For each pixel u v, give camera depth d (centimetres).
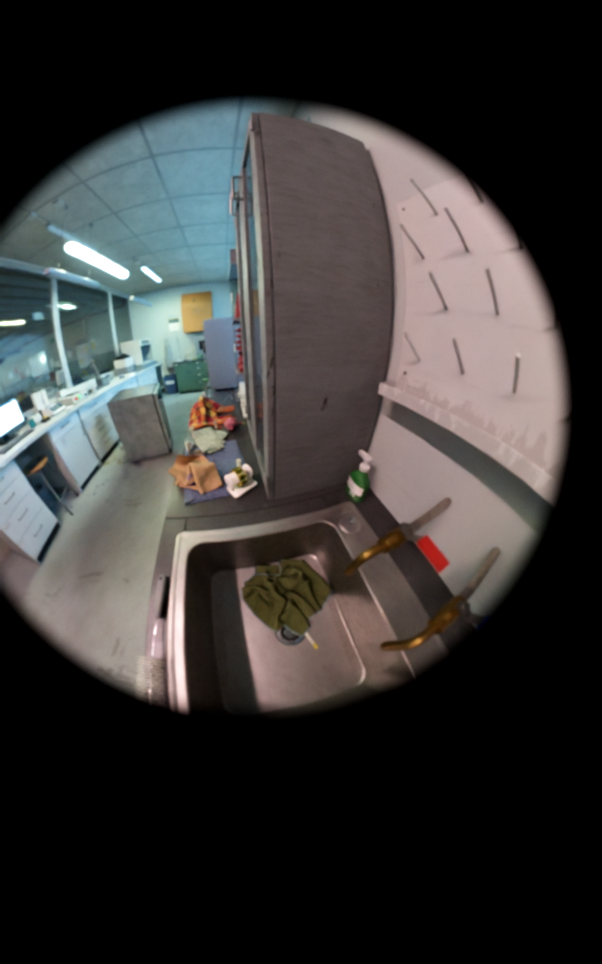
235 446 80.3
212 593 38.9
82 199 44.6
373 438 50.8
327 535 43.7
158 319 410.3
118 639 32.8
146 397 181.6
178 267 269.8
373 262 28.8
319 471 50.7
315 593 37.3
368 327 35.2
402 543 19.6
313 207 22.5
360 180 18.3
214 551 41.4
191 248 206.5
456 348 17.9
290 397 39.0
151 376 385.0
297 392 38.8
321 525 43.9
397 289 32.1
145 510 134.5
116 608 52.0
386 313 34.3
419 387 31.6
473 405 18.9
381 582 23.9
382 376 41.2
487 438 13.5
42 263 88.0
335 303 32.0
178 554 34.9
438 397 26.9
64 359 180.2
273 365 35.6
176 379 457.3
